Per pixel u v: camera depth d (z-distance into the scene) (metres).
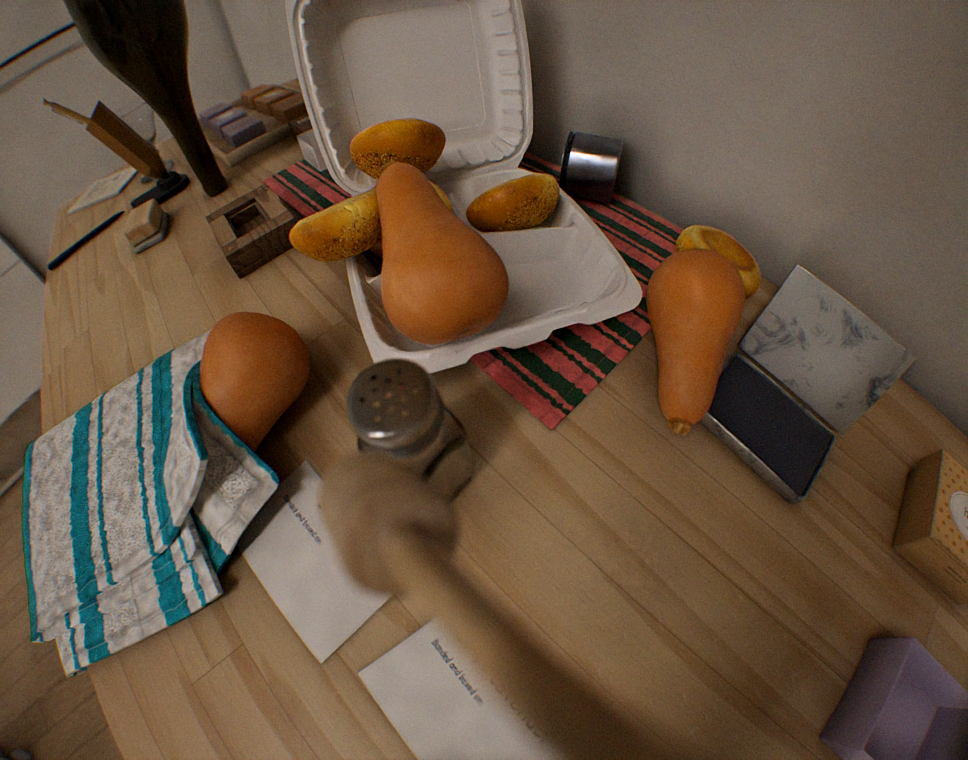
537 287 0.287
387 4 0.240
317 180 0.403
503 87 0.303
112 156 0.818
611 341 0.260
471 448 0.226
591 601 0.177
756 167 0.255
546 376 0.247
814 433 0.206
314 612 0.176
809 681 0.139
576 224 0.292
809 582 0.168
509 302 0.280
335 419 0.240
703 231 0.264
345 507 0.058
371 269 0.289
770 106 0.216
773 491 0.199
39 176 0.684
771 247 0.286
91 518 0.186
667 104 0.277
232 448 0.190
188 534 0.177
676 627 0.166
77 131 0.702
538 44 0.321
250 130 0.467
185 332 0.290
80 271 0.366
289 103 0.500
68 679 0.658
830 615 0.156
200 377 0.202
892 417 0.216
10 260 0.704
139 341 0.288
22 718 0.558
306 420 0.240
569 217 0.296
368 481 0.060
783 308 0.211
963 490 0.149
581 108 0.341
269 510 0.206
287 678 0.158
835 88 0.174
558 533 0.197
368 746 0.141
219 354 0.193
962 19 0.090
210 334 0.200
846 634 0.148
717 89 0.238
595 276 0.277
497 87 0.305
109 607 0.160
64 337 0.302
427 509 0.058
